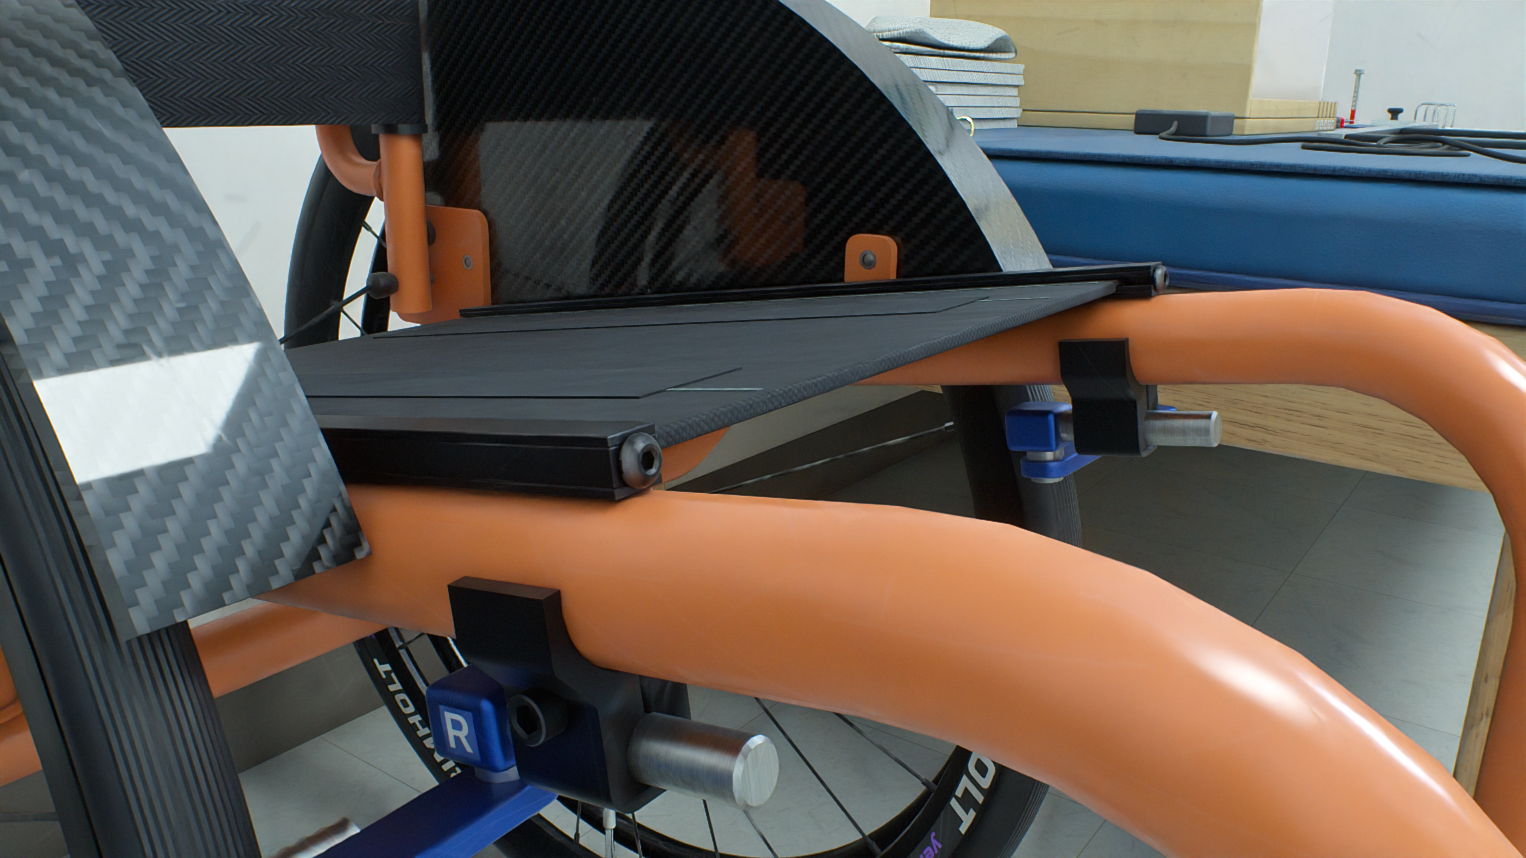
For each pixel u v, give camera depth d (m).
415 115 0.617
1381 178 0.613
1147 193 0.669
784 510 0.179
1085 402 0.426
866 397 1.663
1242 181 0.642
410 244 0.634
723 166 0.532
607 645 0.191
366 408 0.298
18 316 0.195
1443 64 2.122
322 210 0.757
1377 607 1.298
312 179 0.755
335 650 0.995
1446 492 1.691
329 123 0.577
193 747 0.208
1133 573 0.154
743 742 0.196
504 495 0.214
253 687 0.936
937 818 0.583
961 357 0.447
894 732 1.025
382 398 0.315
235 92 0.535
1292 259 0.629
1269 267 0.638
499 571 0.203
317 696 0.989
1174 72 1.317
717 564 0.176
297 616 0.524
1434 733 1.038
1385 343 0.359
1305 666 0.147
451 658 0.862
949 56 1.224
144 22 0.497
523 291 0.626
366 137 0.714
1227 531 1.520
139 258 0.216
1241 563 1.415
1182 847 0.144
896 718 0.164
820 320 0.389
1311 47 1.601
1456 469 0.622
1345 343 0.366
